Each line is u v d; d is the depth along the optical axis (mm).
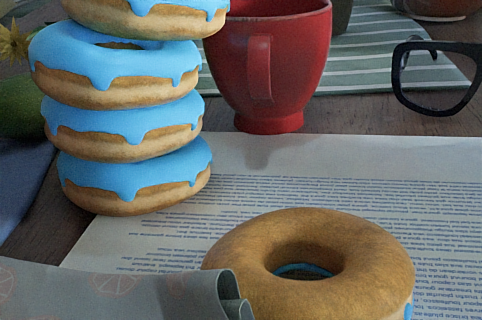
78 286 299
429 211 362
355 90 552
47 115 354
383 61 631
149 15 321
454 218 354
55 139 356
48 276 305
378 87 556
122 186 351
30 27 867
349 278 246
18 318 285
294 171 418
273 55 428
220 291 250
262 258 278
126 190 351
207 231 354
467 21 776
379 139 459
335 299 236
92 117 338
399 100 504
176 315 266
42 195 406
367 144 452
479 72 465
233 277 242
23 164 444
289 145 457
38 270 309
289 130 478
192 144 389
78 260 333
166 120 346
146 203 359
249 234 286
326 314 233
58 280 303
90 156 346
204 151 385
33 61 333
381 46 681
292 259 297
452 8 746
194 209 378
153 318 275
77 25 361
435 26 761
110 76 313
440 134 464
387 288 244
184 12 326
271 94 419
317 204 376
